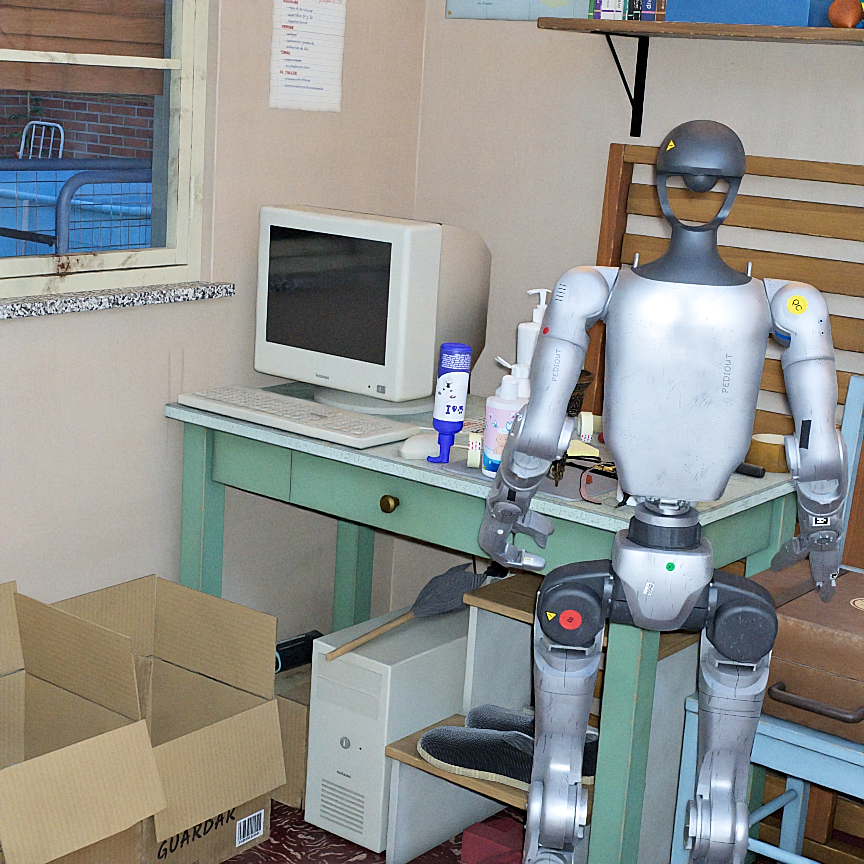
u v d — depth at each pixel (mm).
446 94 3330
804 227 2860
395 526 2673
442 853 2859
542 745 2256
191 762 2644
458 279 2922
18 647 2683
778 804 2739
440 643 2875
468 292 2966
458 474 2540
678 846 2508
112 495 2888
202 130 2936
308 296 2913
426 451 2624
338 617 3378
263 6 2959
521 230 3262
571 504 2404
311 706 2879
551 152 3192
